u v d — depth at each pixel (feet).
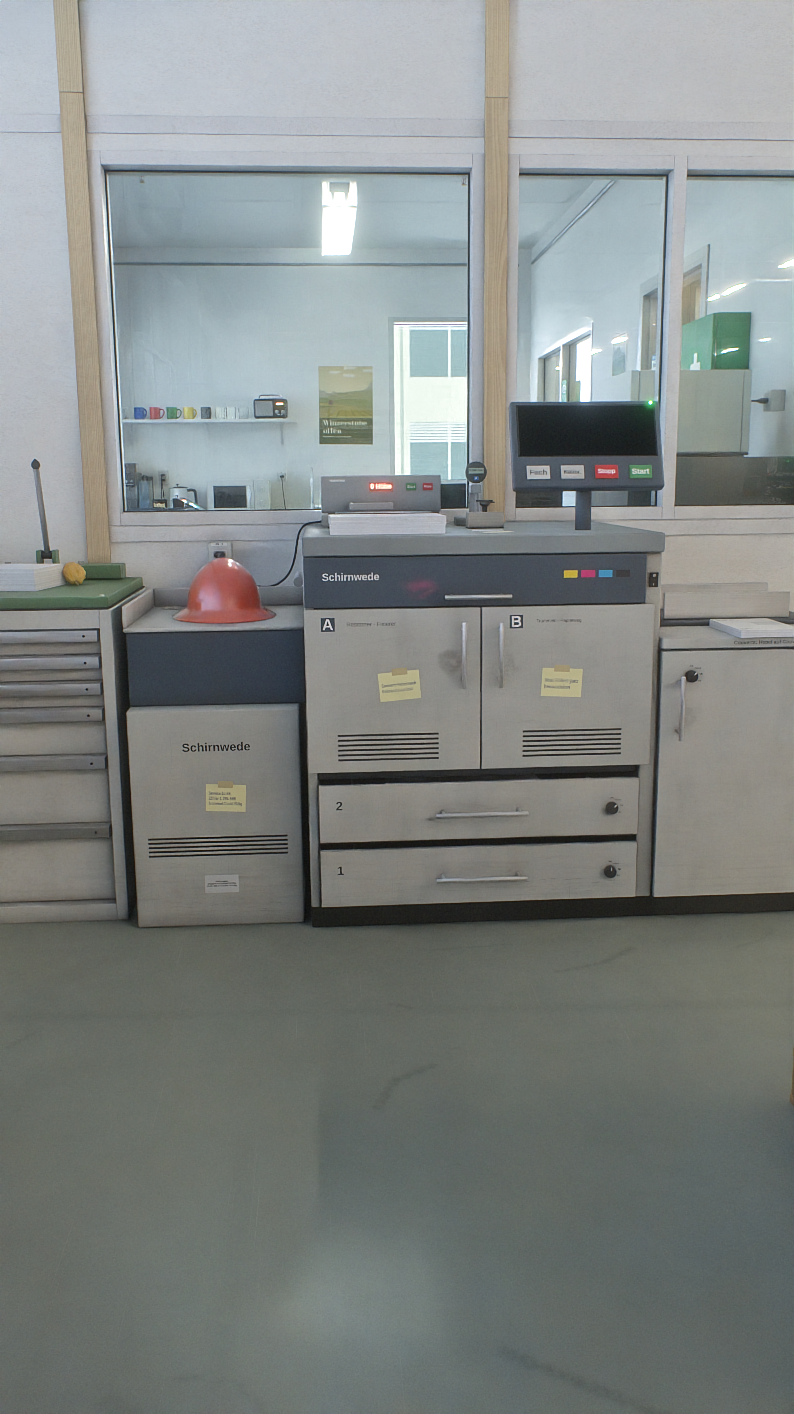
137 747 9.795
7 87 10.867
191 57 10.927
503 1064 7.722
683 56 11.228
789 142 11.453
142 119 10.984
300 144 11.143
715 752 9.853
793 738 9.877
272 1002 8.664
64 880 10.298
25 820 10.166
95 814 10.199
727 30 11.209
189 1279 5.679
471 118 11.204
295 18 10.923
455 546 9.354
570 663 9.612
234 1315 5.432
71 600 9.790
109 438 11.536
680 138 11.356
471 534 9.434
